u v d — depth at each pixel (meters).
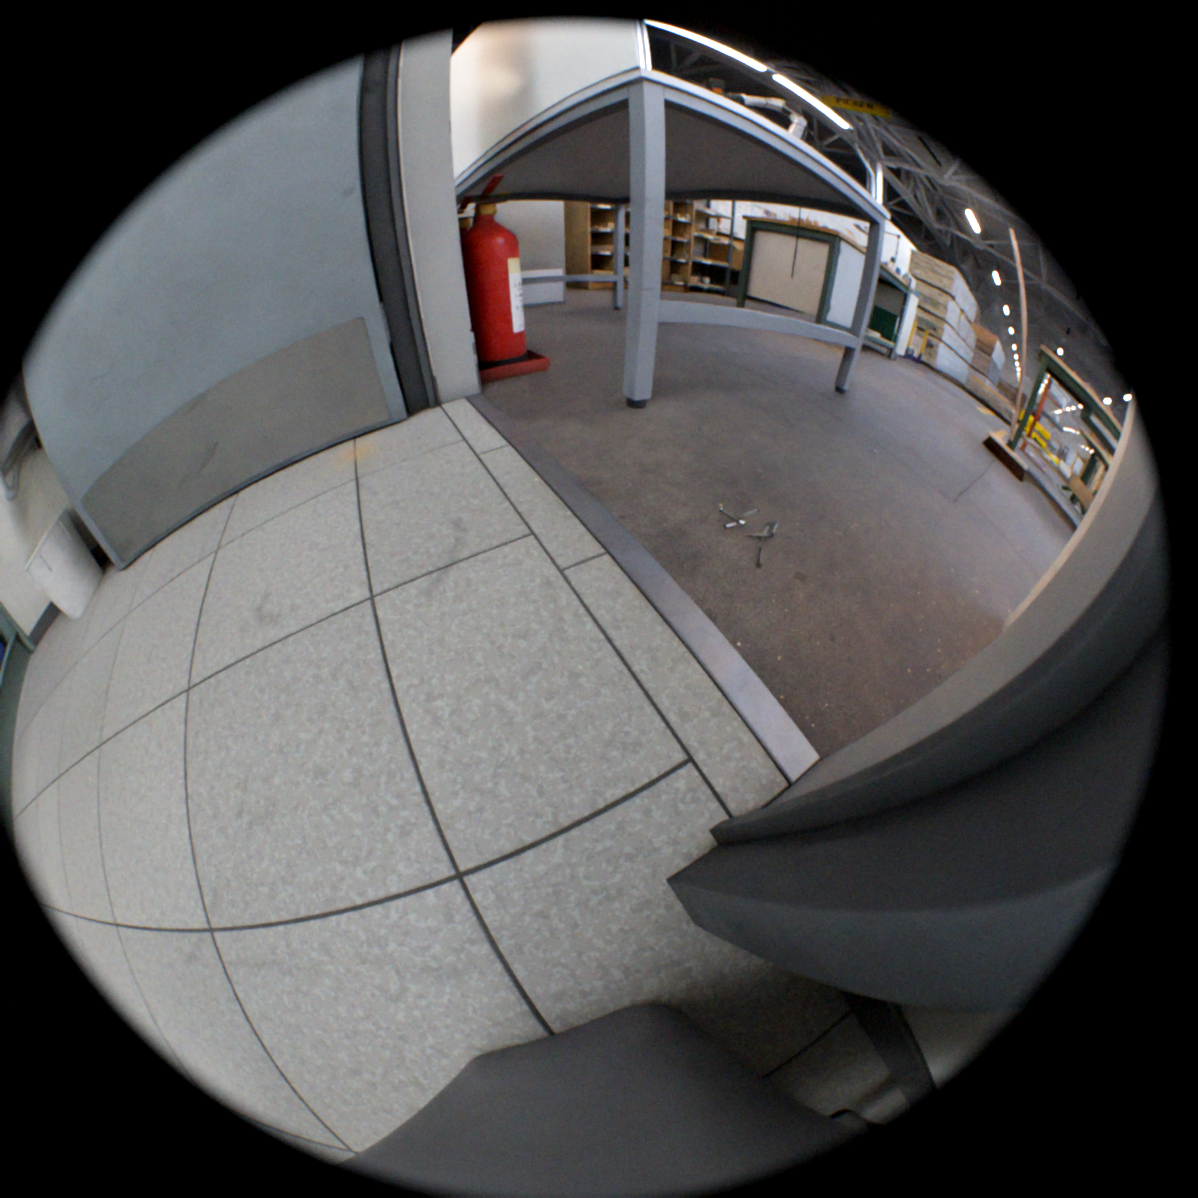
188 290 0.208
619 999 0.161
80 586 0.377
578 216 2.071
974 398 2.970
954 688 0.114
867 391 0.987
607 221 2.182
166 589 0.412
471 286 0.614
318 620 0.363
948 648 0.314
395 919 0.195
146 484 0.406
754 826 0.171
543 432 0.592
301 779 0.256
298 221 0.242
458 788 0.261
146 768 0.228
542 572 0.393
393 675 0.321
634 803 0.253
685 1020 0.125
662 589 0.374
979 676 0.094
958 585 0.378
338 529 0.457
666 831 0.239
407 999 0.153
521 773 0.269
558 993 0.166
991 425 1.589
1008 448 0.801
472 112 0.302
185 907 0.146
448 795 0.258
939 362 3.254
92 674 0.295
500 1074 0.092
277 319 0.374
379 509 0.477
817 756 0.261
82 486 0.266
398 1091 0.084
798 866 0.098
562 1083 0.075
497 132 0.344
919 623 0.339
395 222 0.350
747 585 0.377
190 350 0.302
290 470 0.595
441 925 0.196
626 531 0.427
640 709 0.299
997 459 0.884
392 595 0.379
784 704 0.294
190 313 0.247
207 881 0.175
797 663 0.318
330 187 0.214
